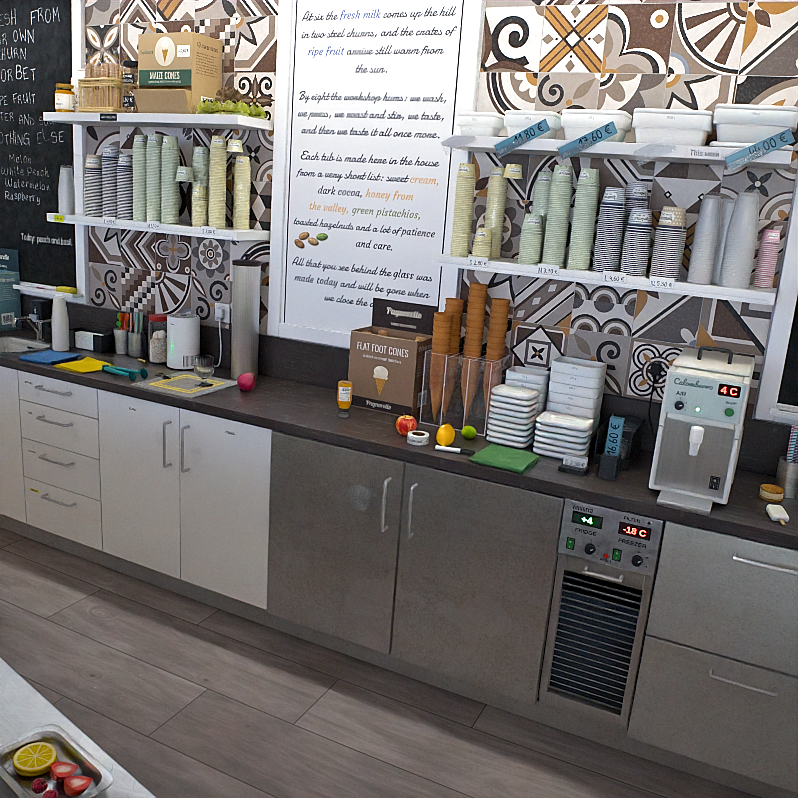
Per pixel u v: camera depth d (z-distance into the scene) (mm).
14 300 4021
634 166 2613
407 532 2611
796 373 2507
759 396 2557
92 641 2954
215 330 3525
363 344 2992
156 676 2778
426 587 2670
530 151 2607
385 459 2641
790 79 2356
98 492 3349
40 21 3647
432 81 2856
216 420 2969
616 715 2462
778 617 2167
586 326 2795
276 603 2989
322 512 2804
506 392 2665
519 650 2558
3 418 3542
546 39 2656
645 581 2333
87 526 3427
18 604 3162
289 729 2558
